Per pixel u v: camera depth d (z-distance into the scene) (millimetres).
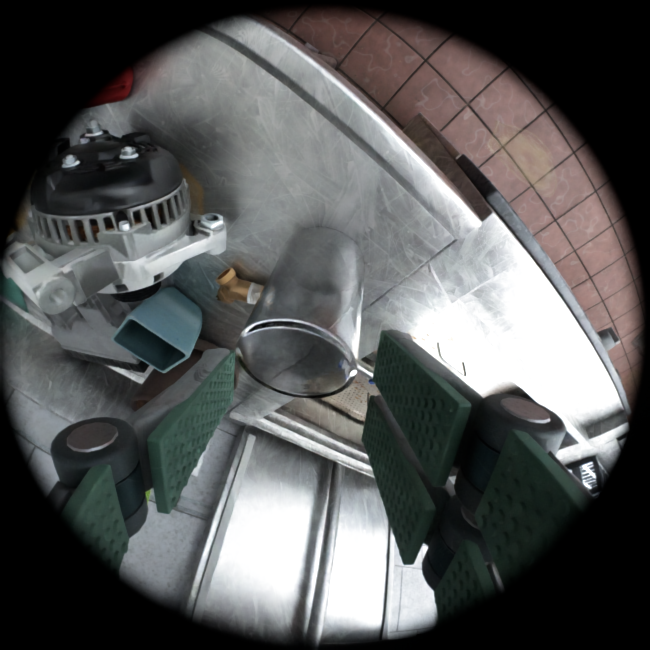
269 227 304
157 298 348
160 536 504
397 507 91
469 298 362
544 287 330
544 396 413
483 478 61
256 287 349
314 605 527
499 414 60
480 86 781
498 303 360
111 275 209
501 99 792
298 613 529
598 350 394
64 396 506
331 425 776
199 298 402
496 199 277
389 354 117
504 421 58
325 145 238
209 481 619
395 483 95
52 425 483
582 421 525
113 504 55
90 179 171
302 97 212
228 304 401
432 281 320
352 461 768
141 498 66
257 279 359
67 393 512
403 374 100
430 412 78
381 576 690
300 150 244
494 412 61
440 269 307
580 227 1026
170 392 87
